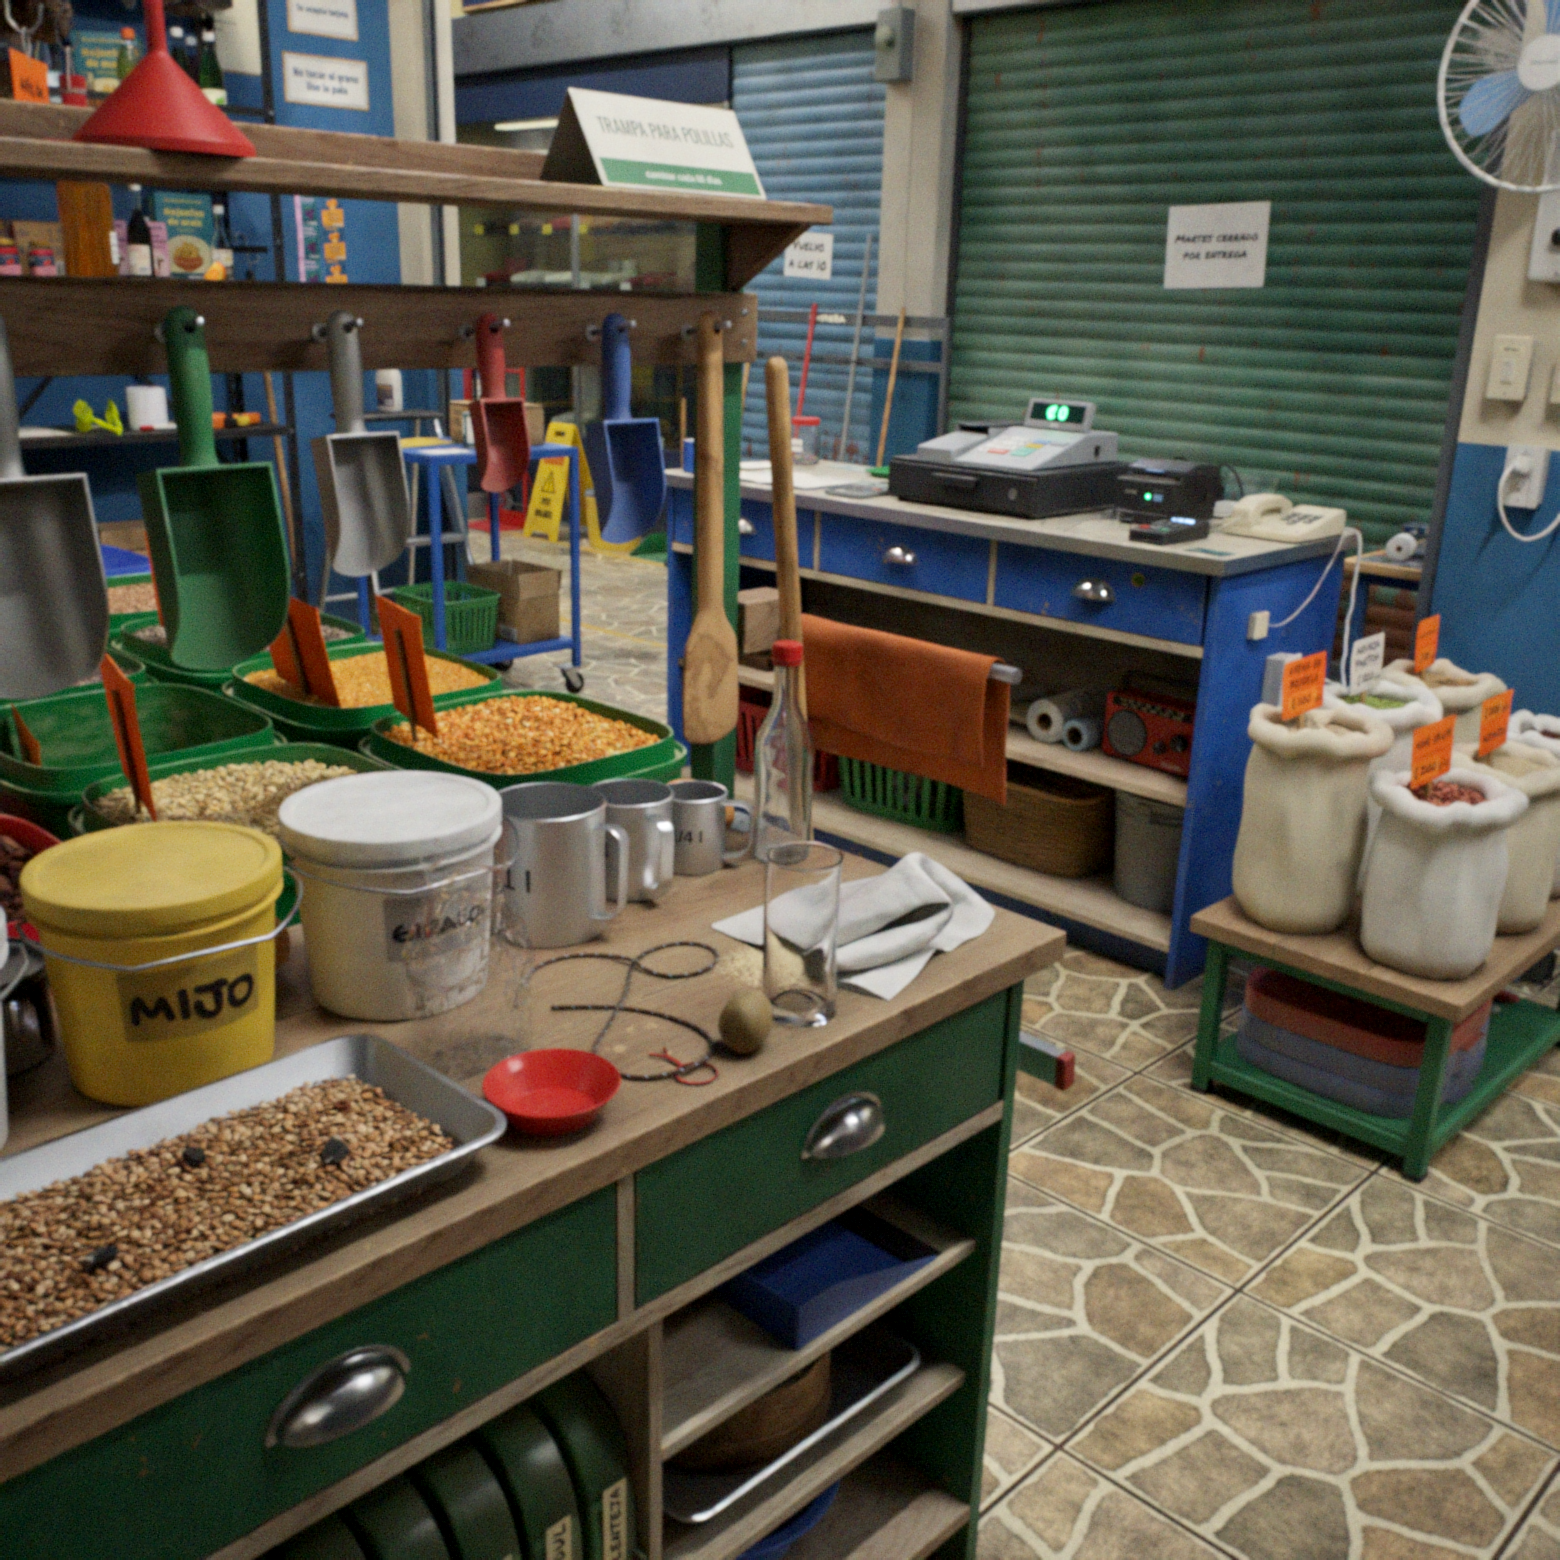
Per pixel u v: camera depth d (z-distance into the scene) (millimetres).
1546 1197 2448
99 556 1077
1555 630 3023
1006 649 3898
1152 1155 2533
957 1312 1615
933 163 6478
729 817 1655
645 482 1464
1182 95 5764
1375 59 5251
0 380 1031
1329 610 3243
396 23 5292
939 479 3344
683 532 3903
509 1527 1199
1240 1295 2184
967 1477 1656
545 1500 1224
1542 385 2950
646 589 7049
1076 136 6108
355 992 1234
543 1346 1116
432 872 1208
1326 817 2499
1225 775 3075
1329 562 3188
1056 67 6124
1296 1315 2145
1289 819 2506
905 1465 1717
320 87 5193
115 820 1633
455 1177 1033
